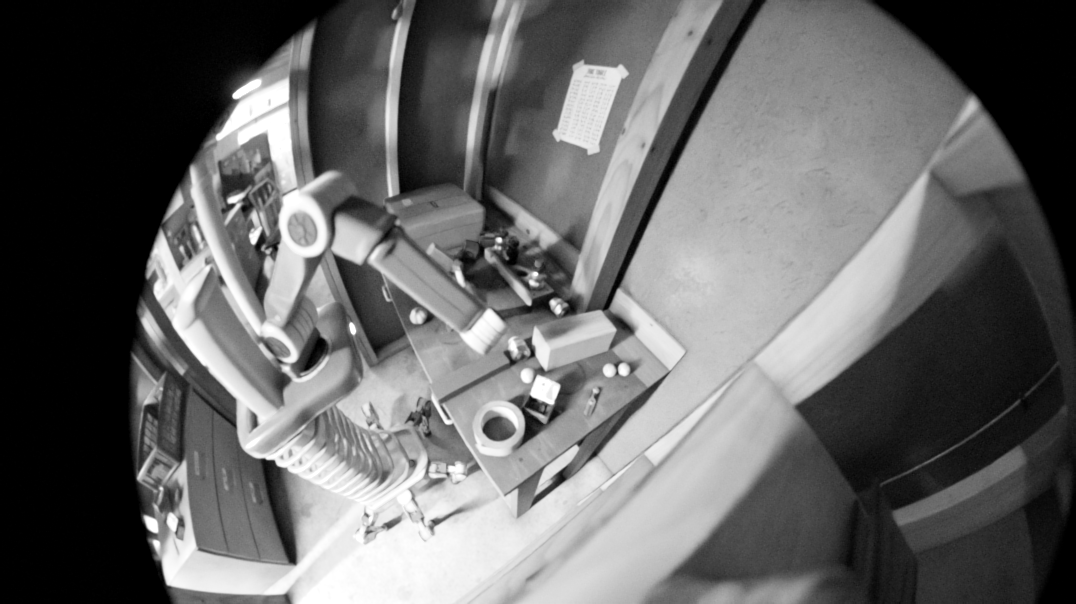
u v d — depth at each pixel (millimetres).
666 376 899
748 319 603
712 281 622
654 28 256
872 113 147
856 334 223
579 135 606
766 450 264
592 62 408
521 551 1073
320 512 859
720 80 298
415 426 1076
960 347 229
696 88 302
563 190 778
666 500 201
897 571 167
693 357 783
